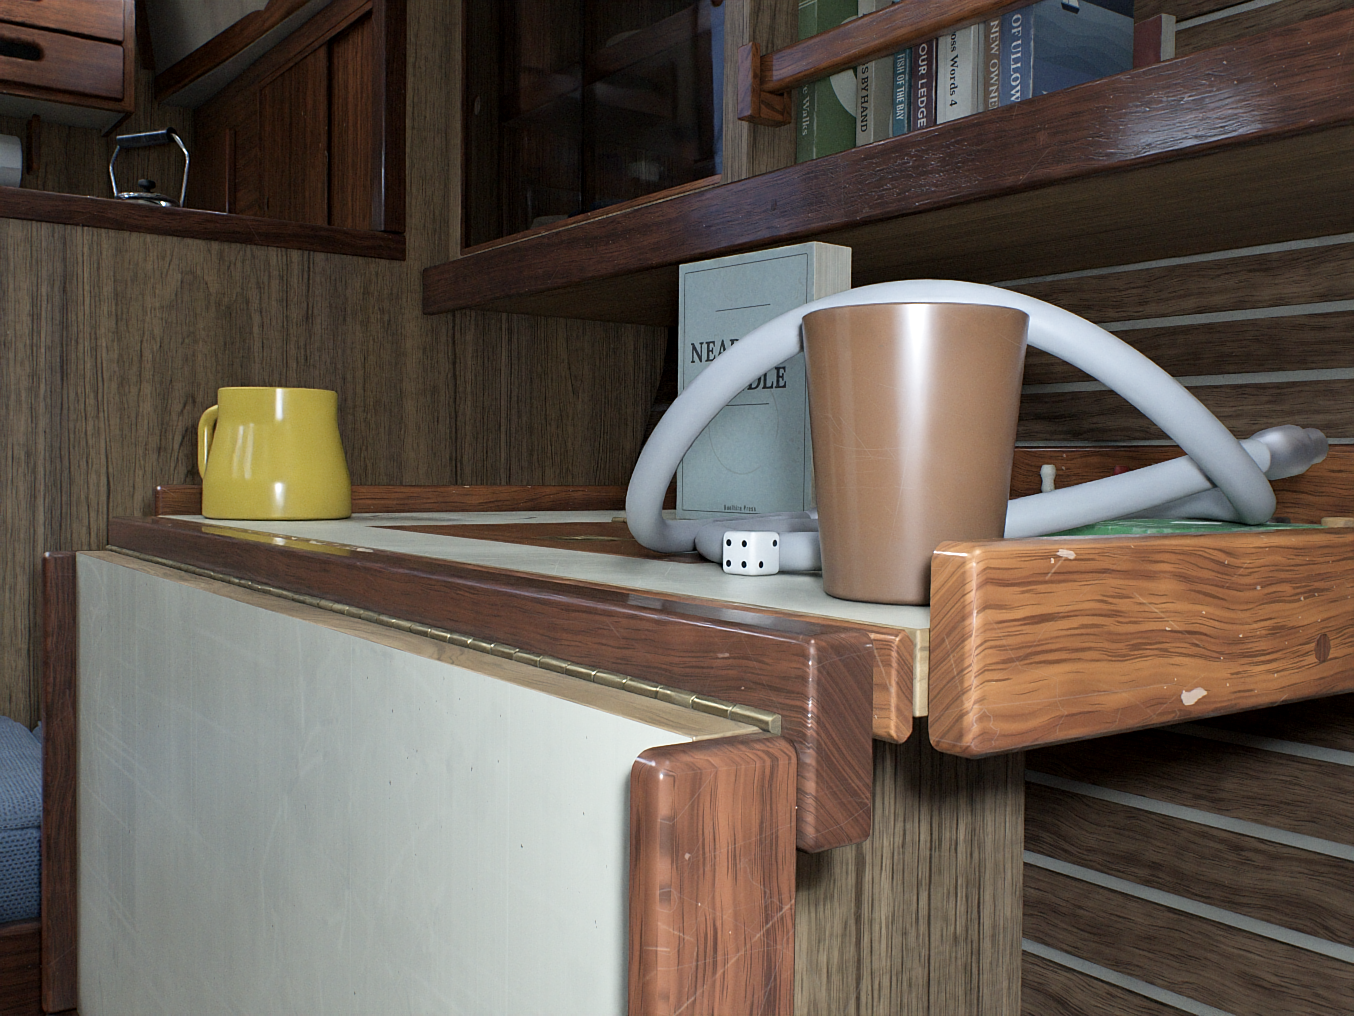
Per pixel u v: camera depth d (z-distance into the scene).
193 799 0.643
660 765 0.279
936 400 0.362
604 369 1.822
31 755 1.165
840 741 0.306
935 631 0.312
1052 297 1.357
